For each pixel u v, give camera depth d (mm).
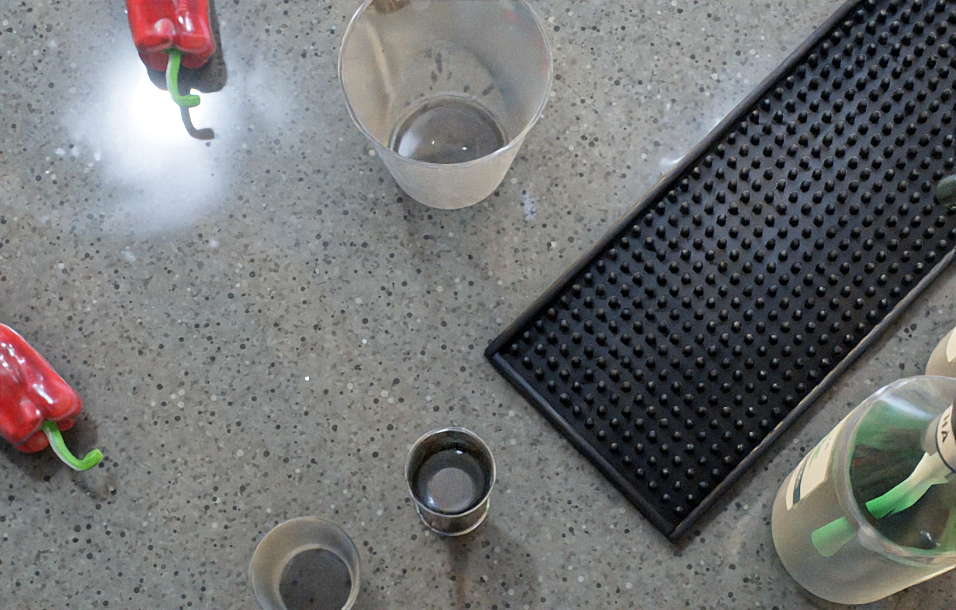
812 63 942
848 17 952
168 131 941
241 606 885
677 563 889
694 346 911
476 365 912
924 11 953
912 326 917
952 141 930
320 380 911
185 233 928
